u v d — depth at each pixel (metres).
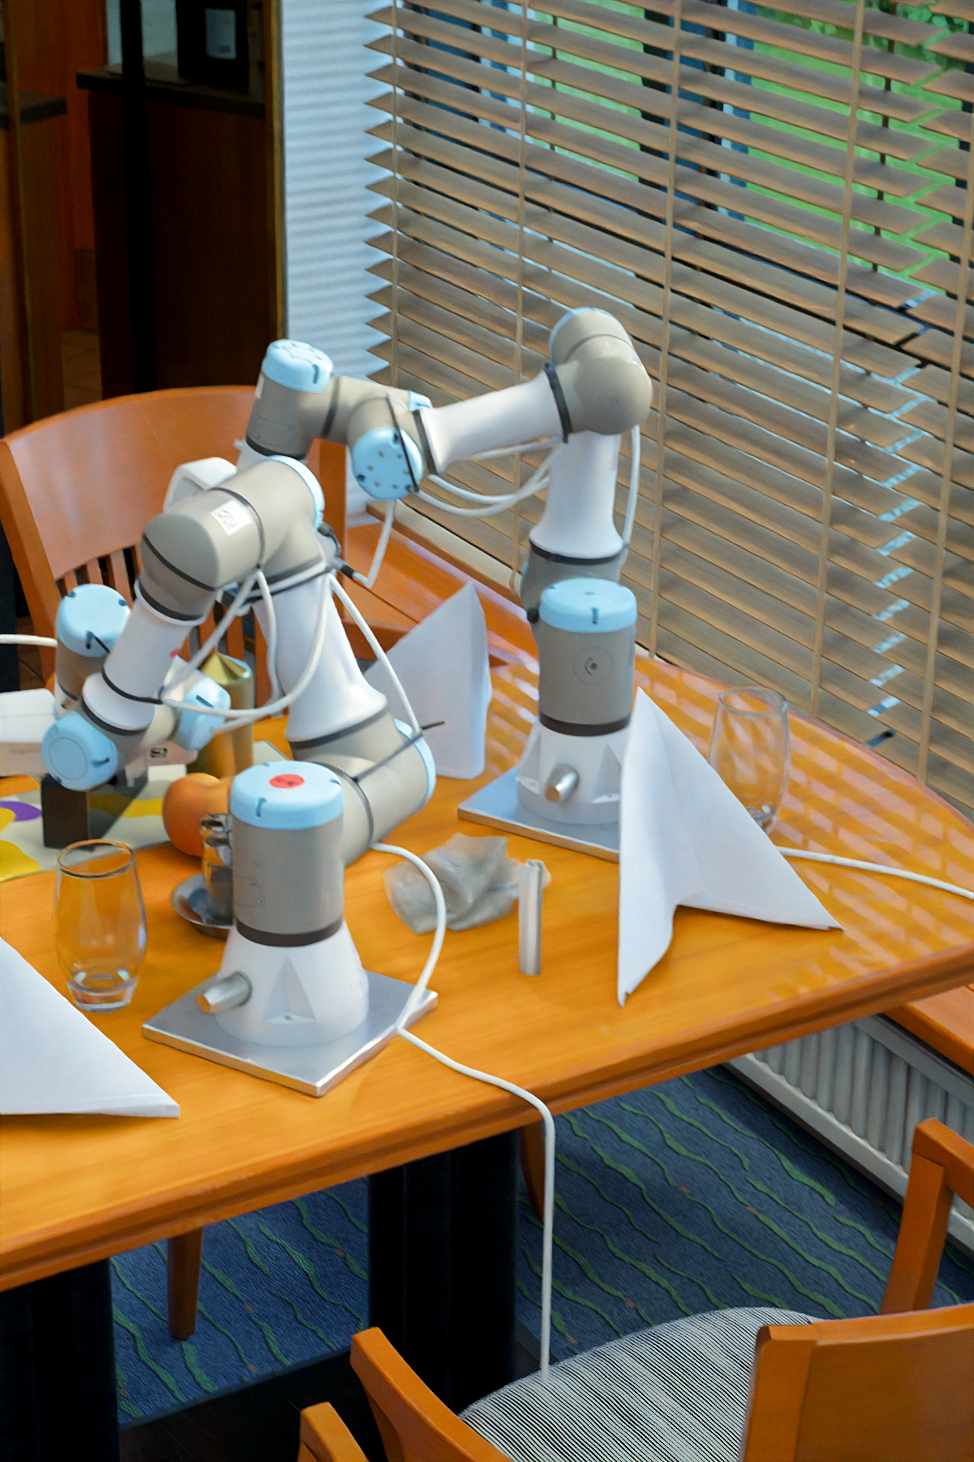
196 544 2.197
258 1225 3.393
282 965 2.263
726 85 3.557
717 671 3.840
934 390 3.294
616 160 3.770
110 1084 2.177
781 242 3.531
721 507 3.782
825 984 2.409
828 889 2.569
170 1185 2.117
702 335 3.965
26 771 2.585
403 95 4.294
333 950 2.279
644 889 2.411
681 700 2.955
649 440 3.900
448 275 4.217
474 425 2.552
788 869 2.482
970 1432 1.803
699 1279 3.305
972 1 3.133
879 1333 1.709
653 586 3.886
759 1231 3.396
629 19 3.719
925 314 3.275
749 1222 3.413
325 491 3.416
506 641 4.164
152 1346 3.174
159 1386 3.108
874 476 3.414
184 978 2.404
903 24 3.241
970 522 3.274
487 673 2.873
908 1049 3.238
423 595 4.328
